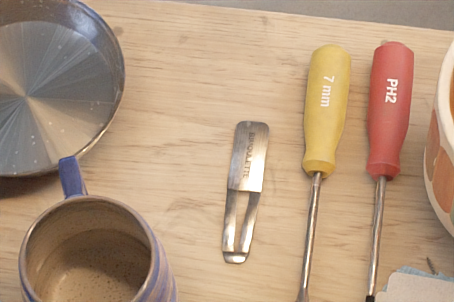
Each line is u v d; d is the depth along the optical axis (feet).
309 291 3.025
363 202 3.111
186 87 3.245
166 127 3.202
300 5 6.725
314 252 3.063
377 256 3.008
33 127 3.166
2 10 3.244
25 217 3.114
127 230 2.903
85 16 3.206
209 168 3.155
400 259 3.051
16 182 3.152
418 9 6.702
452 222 2.956
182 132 3.196
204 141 3.185
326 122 3.106
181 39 3.300
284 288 3.029
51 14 3.259
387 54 3.168
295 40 3.291
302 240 3.076
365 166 3.148
